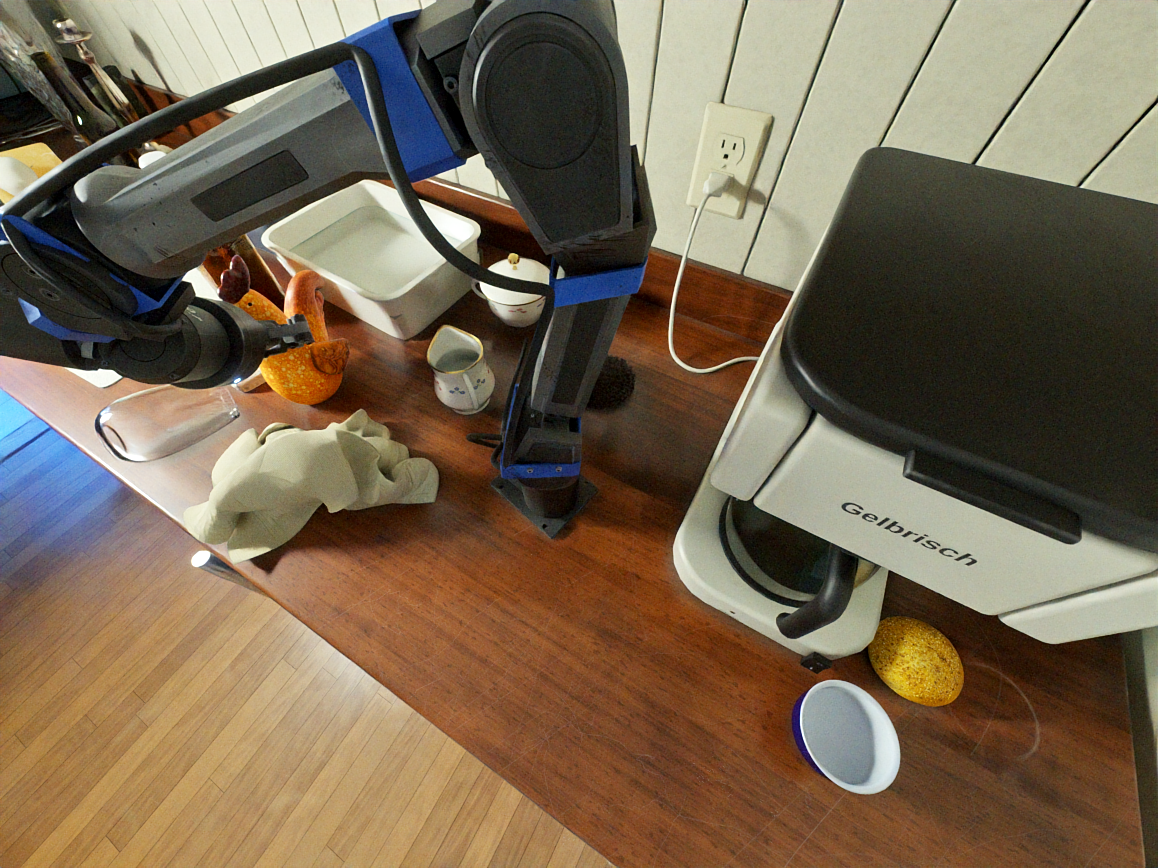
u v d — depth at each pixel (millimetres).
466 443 562
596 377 324
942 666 388
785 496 253
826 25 391
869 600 411
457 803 1065
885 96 404
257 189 204
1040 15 331
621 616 446
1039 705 401
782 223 528
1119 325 218
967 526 202
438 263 623
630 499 517
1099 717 396
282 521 497
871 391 196
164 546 1426
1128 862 344
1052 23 331
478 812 1056
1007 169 399
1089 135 360
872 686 411
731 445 248
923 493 201
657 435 567
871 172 302
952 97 384
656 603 453
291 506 484
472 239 655
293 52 716
